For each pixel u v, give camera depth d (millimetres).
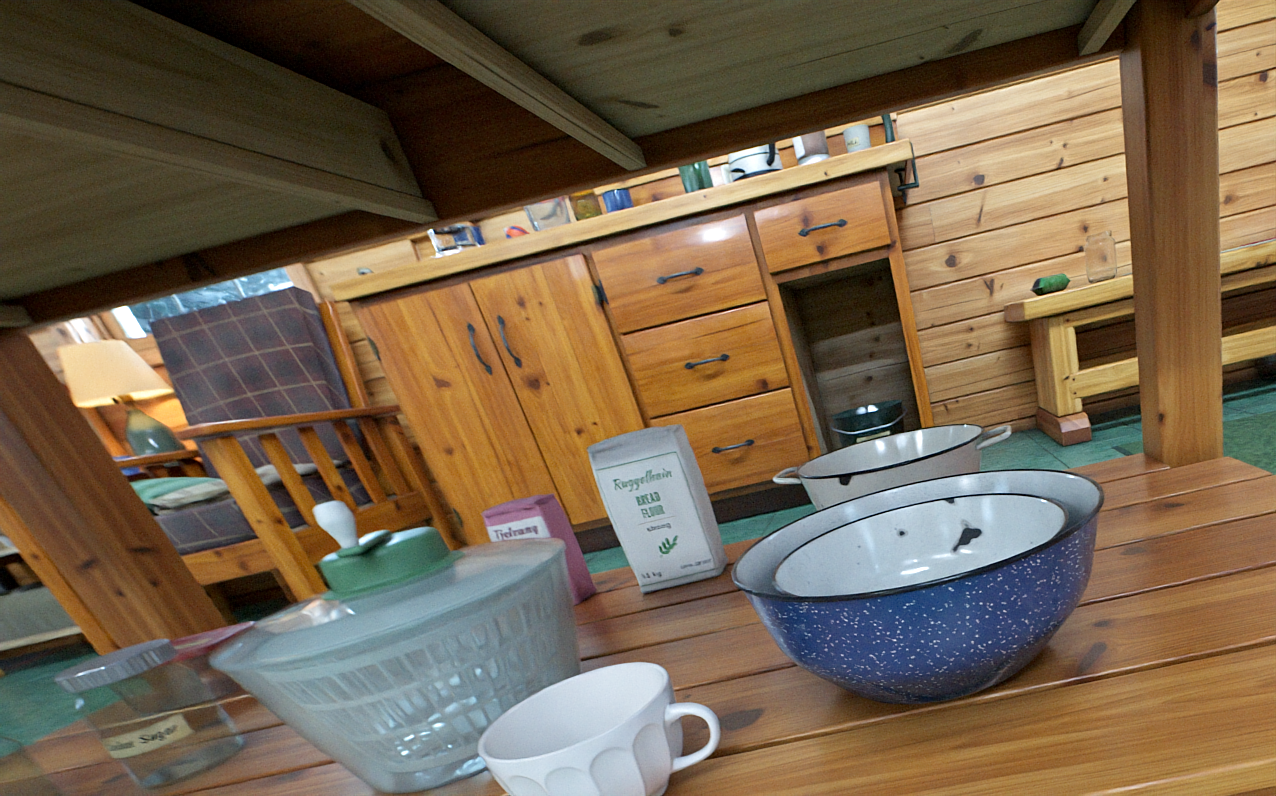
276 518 1950
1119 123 2326
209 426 1795
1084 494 532
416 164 852
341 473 2306
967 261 2482
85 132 492
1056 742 429
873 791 424
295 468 2064
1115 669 495
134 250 821
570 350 2046
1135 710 442
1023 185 2390
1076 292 2124
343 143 740
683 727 556
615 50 614
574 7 532
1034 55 829
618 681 502
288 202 785
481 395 2089
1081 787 386
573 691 496
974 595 406
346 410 2248
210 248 881
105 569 999
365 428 2358
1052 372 2259
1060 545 423
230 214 780
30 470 939
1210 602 557
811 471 891
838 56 740
